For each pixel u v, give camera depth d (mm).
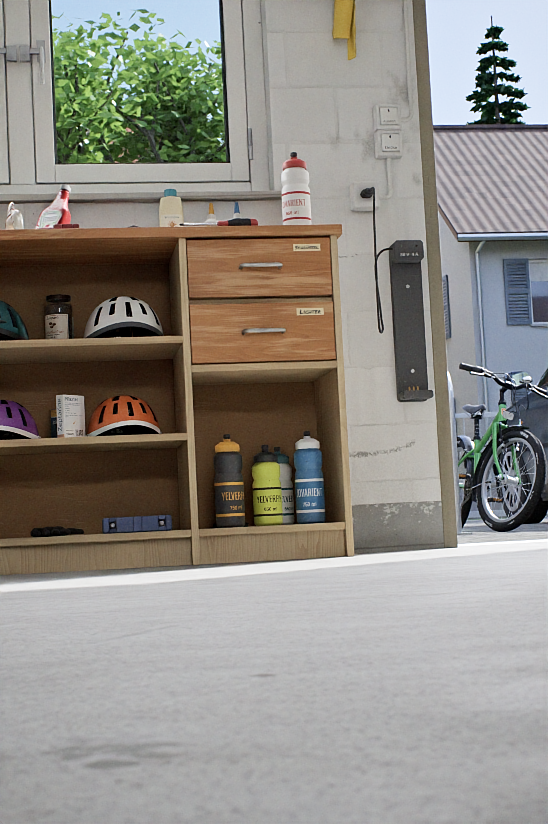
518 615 1242
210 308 3490
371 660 912
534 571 2123
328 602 1582
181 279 3485
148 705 736
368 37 3975
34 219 3788
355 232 3921
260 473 3542
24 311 3750
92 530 3728
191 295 3485
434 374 3918
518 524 6437
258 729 630
